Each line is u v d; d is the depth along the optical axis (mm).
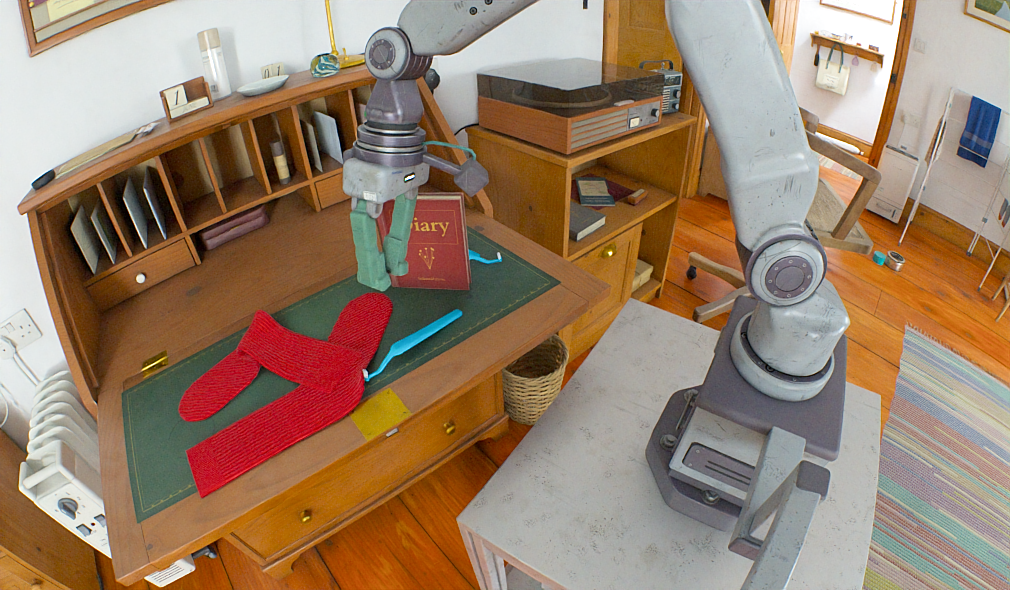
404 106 356
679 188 1483
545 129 1015
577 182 1582
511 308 617
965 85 1622
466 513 527
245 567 924
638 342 765
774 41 244
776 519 222
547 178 1088
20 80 454
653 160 1518
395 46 322
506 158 1178
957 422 1070
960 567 664
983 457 918
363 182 367
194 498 373
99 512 580
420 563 980
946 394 1184
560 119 964
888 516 889
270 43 810
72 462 547
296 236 811
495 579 673
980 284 1649
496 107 1114
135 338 579
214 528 349
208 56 665
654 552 465
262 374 524
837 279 1838
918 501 891
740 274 1677
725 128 293
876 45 2779
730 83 272
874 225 2277
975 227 1911
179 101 627
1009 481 798
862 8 2698
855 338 1509
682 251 2070
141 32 604
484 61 1212
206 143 793
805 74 3517
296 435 446
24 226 573
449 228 591
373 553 998
